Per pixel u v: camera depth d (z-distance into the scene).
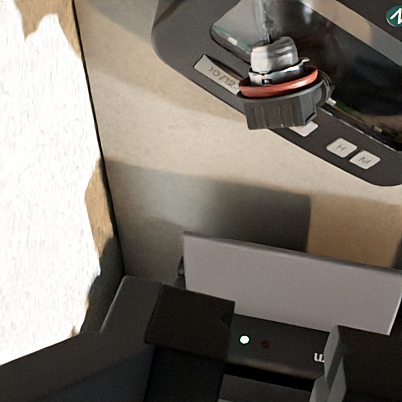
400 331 0.443
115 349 0.082
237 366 0.438
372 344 0.095
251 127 0.289
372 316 0.418
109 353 0.081
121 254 0.518
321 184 0.406
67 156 0.382
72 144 0.386
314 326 0.441
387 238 0.429
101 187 0.447
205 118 0.388
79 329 0.453
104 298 0.495
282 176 0.409
